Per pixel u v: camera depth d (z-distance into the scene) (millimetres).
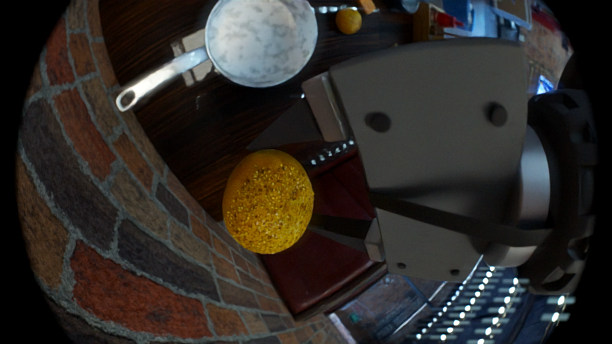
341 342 1517
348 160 1253
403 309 8750
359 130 57
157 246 194
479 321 2597
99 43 100
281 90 403
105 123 148
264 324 368
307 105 73
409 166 55
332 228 137
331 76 50
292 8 270
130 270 115
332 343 1010
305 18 275
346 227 132
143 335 70
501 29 2402
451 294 7908
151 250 175
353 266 760
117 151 172
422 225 67
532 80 2441
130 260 124
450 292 8379
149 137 291
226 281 355
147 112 262
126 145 202
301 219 121
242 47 294
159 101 267
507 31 2184
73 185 69
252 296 439
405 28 442
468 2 572
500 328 1512
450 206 54
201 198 452
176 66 186
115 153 166
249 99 377
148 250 168
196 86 297
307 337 612
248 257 668
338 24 342
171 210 292
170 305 144
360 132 57
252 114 402
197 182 420
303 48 321
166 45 213
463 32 1735
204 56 216
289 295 700
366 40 418
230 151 426
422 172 53
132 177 199
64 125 56
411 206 58
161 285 153
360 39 408
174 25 197
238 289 386
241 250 634
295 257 822
